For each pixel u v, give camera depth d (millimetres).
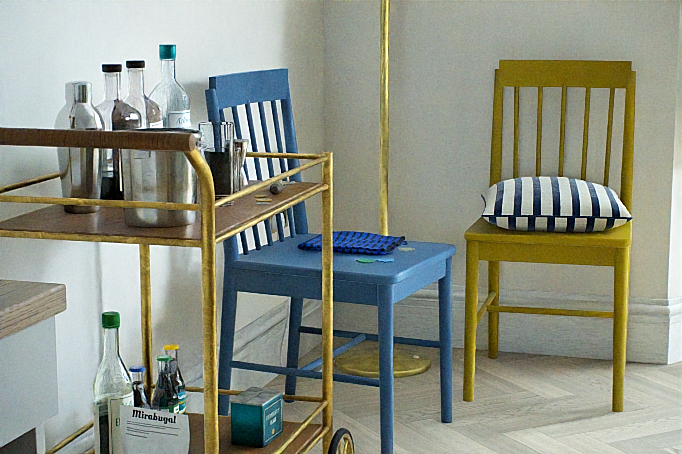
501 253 3562
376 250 3259
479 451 3247
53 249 2660
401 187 4169
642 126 3922
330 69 4176
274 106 3457
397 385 3784
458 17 4030
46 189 2622
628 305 4003
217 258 3456
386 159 3878
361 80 4152
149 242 2125
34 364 1528
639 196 3957
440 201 4139
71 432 2769
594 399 3656
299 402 3629
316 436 2740
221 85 3189
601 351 4048
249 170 3635
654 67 3885
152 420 2286
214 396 2138
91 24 2759
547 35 3961
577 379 3843
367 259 3207
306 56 4026
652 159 3929
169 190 2194
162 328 3162
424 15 4060
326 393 2790
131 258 2988
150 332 2883
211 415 2141
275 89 3445
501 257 3564
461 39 4039
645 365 3985
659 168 3927
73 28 2689
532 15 3964
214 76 3176
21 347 1499
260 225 3736
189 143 1978
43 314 1513
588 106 3880
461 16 4027
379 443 3303
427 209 4156
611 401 3639
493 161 3932
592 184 3653
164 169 2185
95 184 2343
